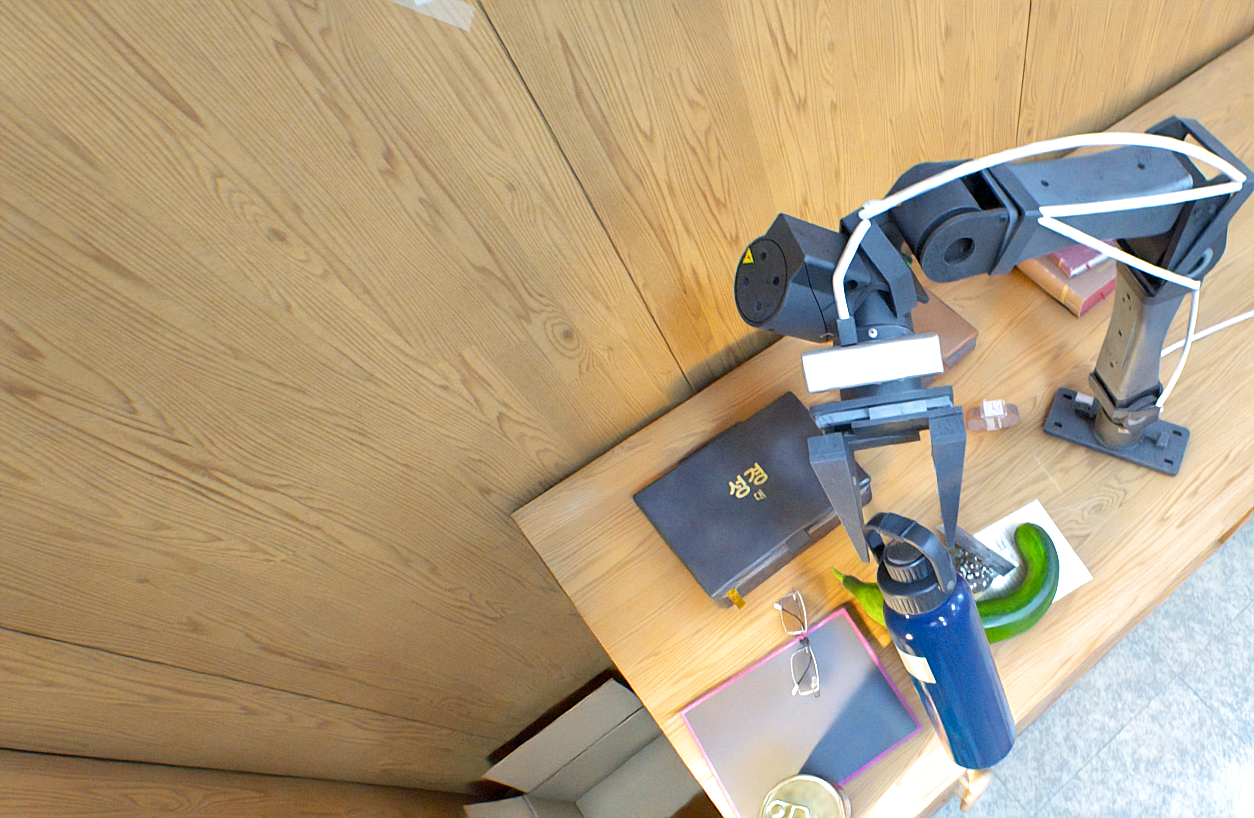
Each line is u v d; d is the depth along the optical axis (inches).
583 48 25.20
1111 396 35.26
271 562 31.27
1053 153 48.54
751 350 42.18
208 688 33.81
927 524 38.08
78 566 26.50
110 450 24.56
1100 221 22.02
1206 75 52.09
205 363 24.50
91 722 31.24
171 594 29.45
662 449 39.32
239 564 30.40
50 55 17.90
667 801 61.03
